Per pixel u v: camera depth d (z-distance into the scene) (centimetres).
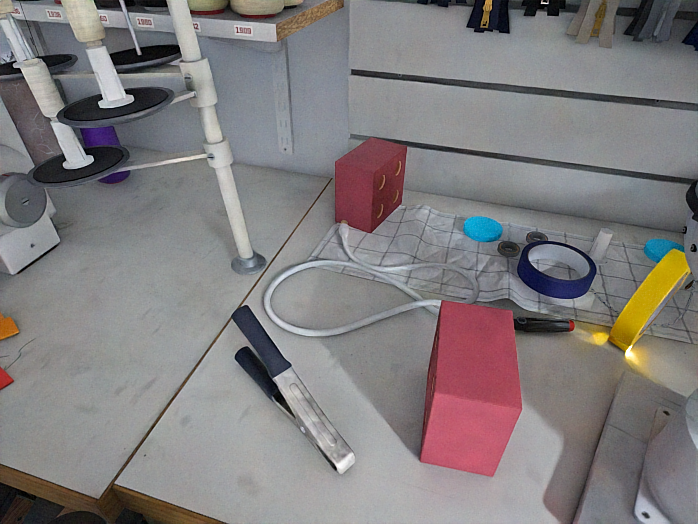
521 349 51.3
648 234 70.1
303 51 73.0
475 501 38.0
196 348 50.7
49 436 42.1
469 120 70.1
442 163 75.5
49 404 44.8
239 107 82.4
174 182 80.9
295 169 86.9
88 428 42.8
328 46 71.4
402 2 63.2
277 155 86.2
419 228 68.4
